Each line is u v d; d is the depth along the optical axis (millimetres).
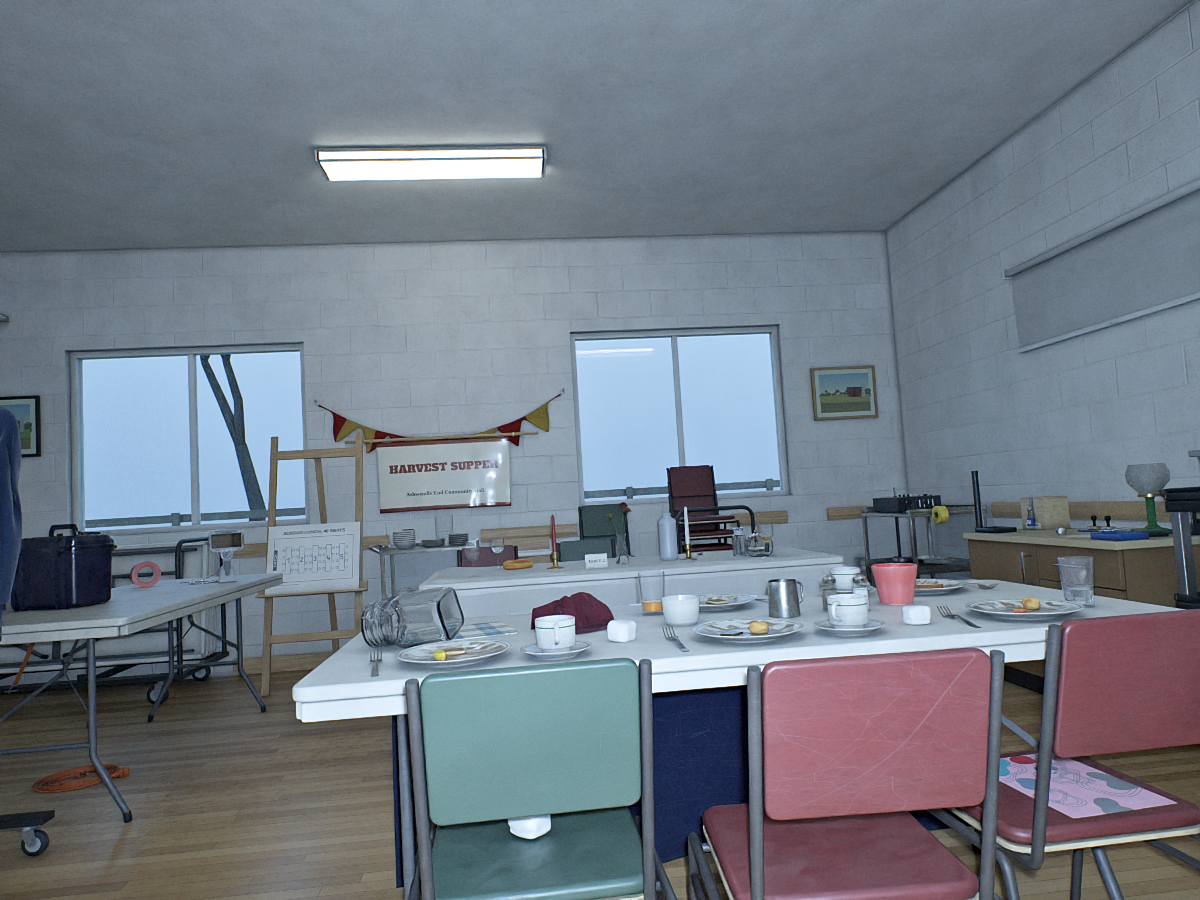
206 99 3597
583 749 1124
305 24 3093
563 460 5665
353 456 5101
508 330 5692
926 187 5198
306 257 5586
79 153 4039
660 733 2208
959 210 5043
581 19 3166
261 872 2320
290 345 5589
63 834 2703
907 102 4019
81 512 5399
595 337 5814
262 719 4105
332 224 5229
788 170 4787
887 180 5038
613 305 5783
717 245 5896
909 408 5814
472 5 3037
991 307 4762
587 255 5791
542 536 5595
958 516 5239
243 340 5501
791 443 5843
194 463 5476
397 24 3128
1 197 4509
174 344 5452
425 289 5654
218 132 3907
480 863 1302
